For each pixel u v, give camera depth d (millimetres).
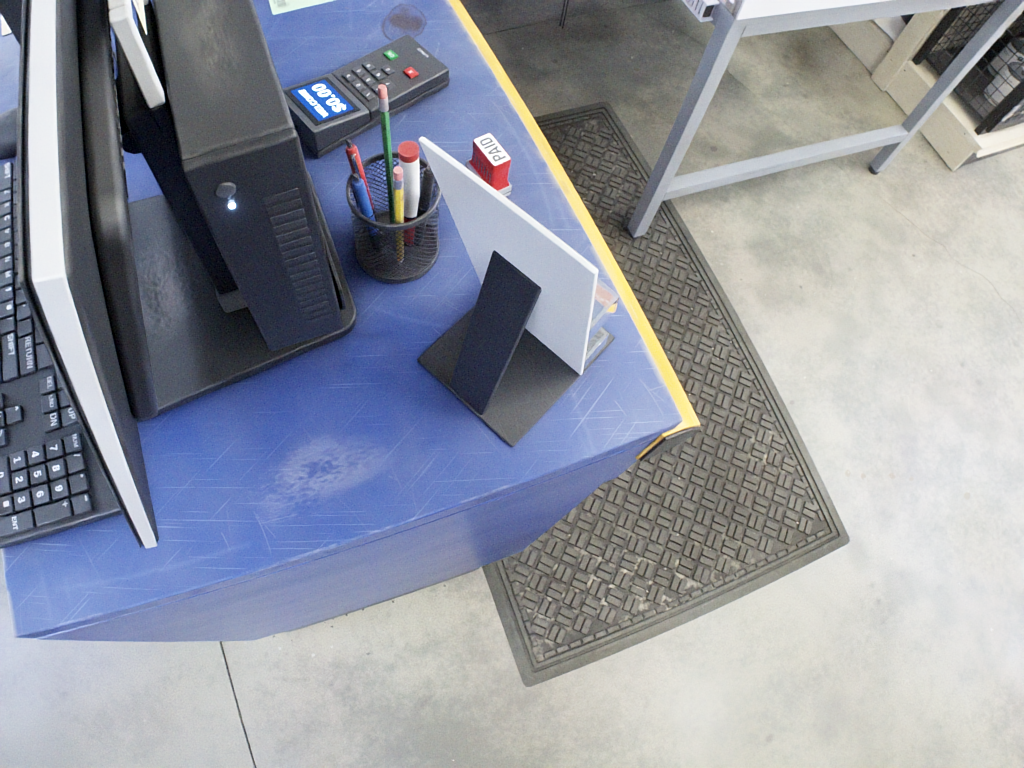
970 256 1782
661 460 1557
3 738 1311
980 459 1507
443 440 570
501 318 464
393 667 1383
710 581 1427
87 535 541
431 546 742
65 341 197
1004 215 1848
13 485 539
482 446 566
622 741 1291
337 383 595
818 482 1507
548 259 345
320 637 1415
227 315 610
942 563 1401
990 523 1433
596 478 700
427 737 1316
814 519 1471
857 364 1644
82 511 528
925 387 1604
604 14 2255
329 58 775
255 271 439
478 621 1420
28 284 175
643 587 1428
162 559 532
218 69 367
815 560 1430
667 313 1722
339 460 565
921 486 1489
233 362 590
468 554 998
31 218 176
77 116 276
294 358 607
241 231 397
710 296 1740
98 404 240
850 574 1410
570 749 1290
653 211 1706
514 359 595
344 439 573
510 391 582
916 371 1626
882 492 1490
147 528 409
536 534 1099
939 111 1897
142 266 637
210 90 360
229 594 599
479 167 661
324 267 463
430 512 544
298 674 1381
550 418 575
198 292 622
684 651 1366
